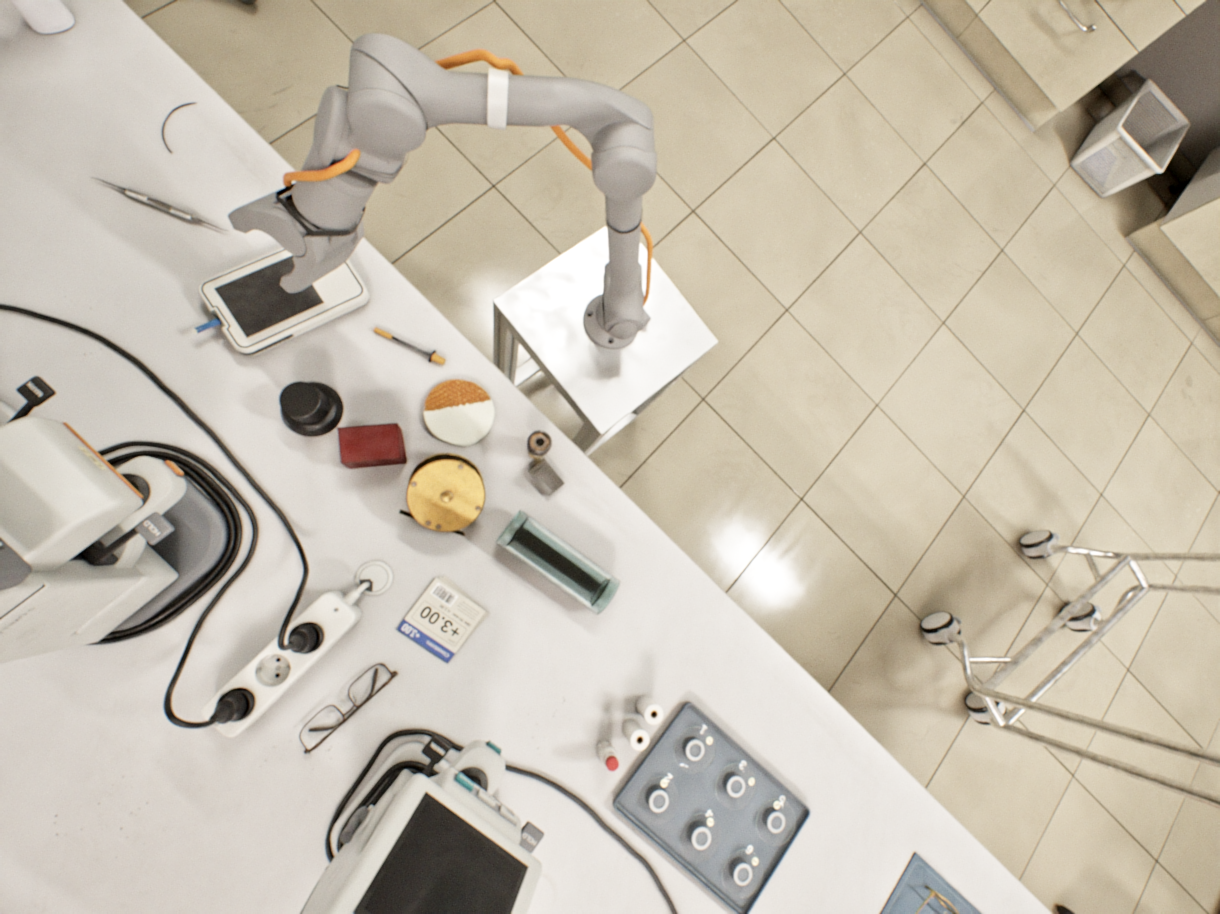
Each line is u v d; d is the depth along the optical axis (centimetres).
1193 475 228.6
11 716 65.6
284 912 69.5
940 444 198.6
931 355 203.3
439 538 80.4
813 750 90.1
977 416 204.6
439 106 49.9
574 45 184.3
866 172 207.9
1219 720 213.1
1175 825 200.5
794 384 186.9
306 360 79.3
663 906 80.9
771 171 197.1
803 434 185.0
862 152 208.8
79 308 73.2
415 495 74.1
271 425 77.0
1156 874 195.4
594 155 56.5
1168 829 199.5
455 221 165.5
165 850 67.4
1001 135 228.8
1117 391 224.5
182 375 75.1
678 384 176.1
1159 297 238.9
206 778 69.4
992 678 158.7
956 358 206.0
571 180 176.9
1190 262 223.8
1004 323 214.4
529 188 172.9
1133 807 197.0
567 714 81.3
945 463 197.9
